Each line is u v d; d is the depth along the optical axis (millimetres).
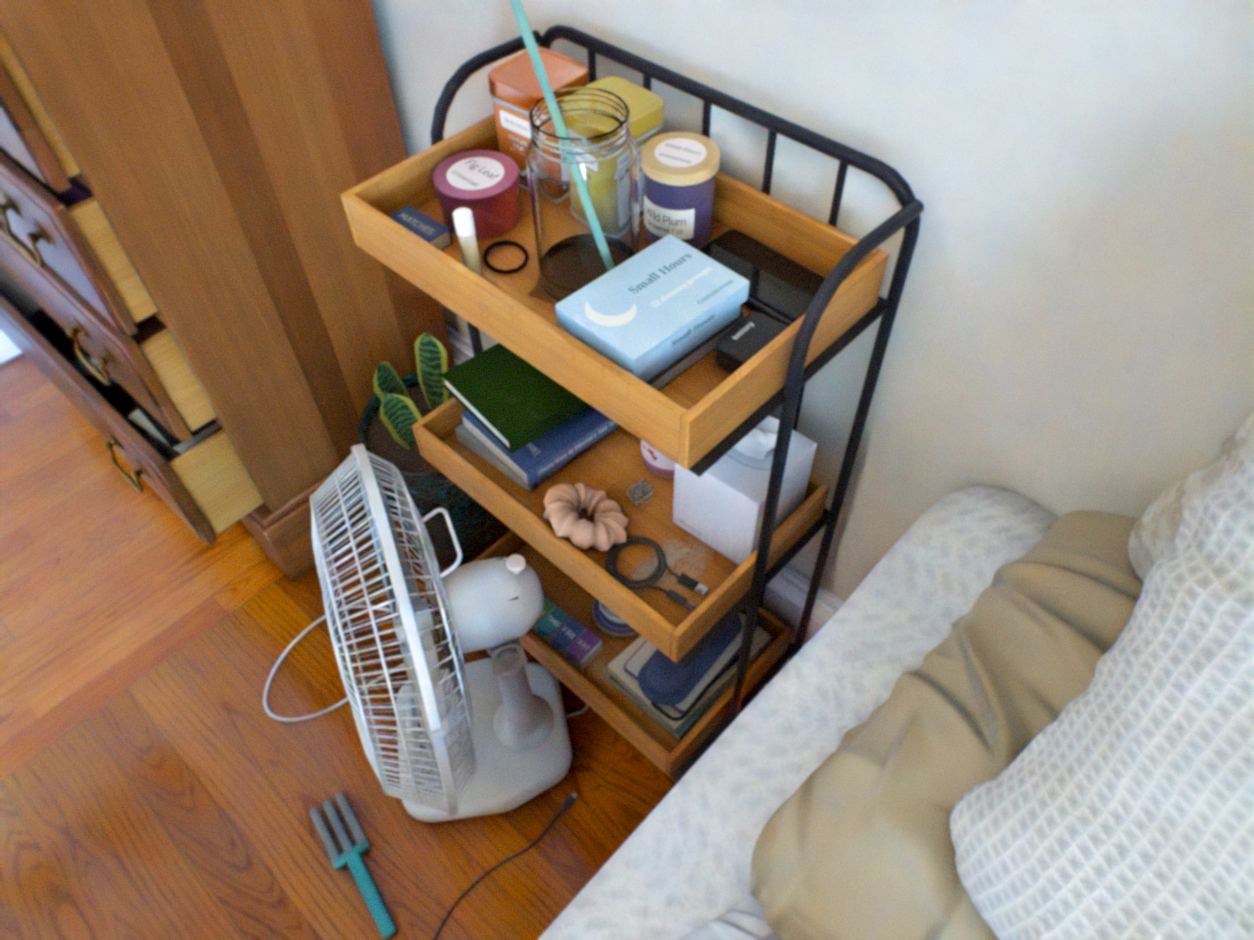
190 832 1322
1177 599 488
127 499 1716
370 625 1533
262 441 1379
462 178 871
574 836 1306
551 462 1089
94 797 1358
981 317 811
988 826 535
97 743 1411
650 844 701
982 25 660
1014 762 564
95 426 1554
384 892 1264
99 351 1302
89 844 1315
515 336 778
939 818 604
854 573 1191
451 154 921
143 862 1297
